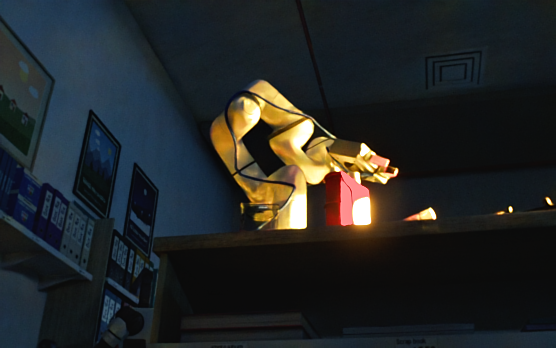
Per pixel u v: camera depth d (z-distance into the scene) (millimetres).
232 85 6061
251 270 1245
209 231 6784
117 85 4841
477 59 5569
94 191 4330
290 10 5128
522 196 6998
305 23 5101
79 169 4137
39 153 3720
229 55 5661
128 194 4881
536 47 5429
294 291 1356
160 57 5711
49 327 3560
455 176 7306
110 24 4800
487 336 926
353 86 6019
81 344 3462
